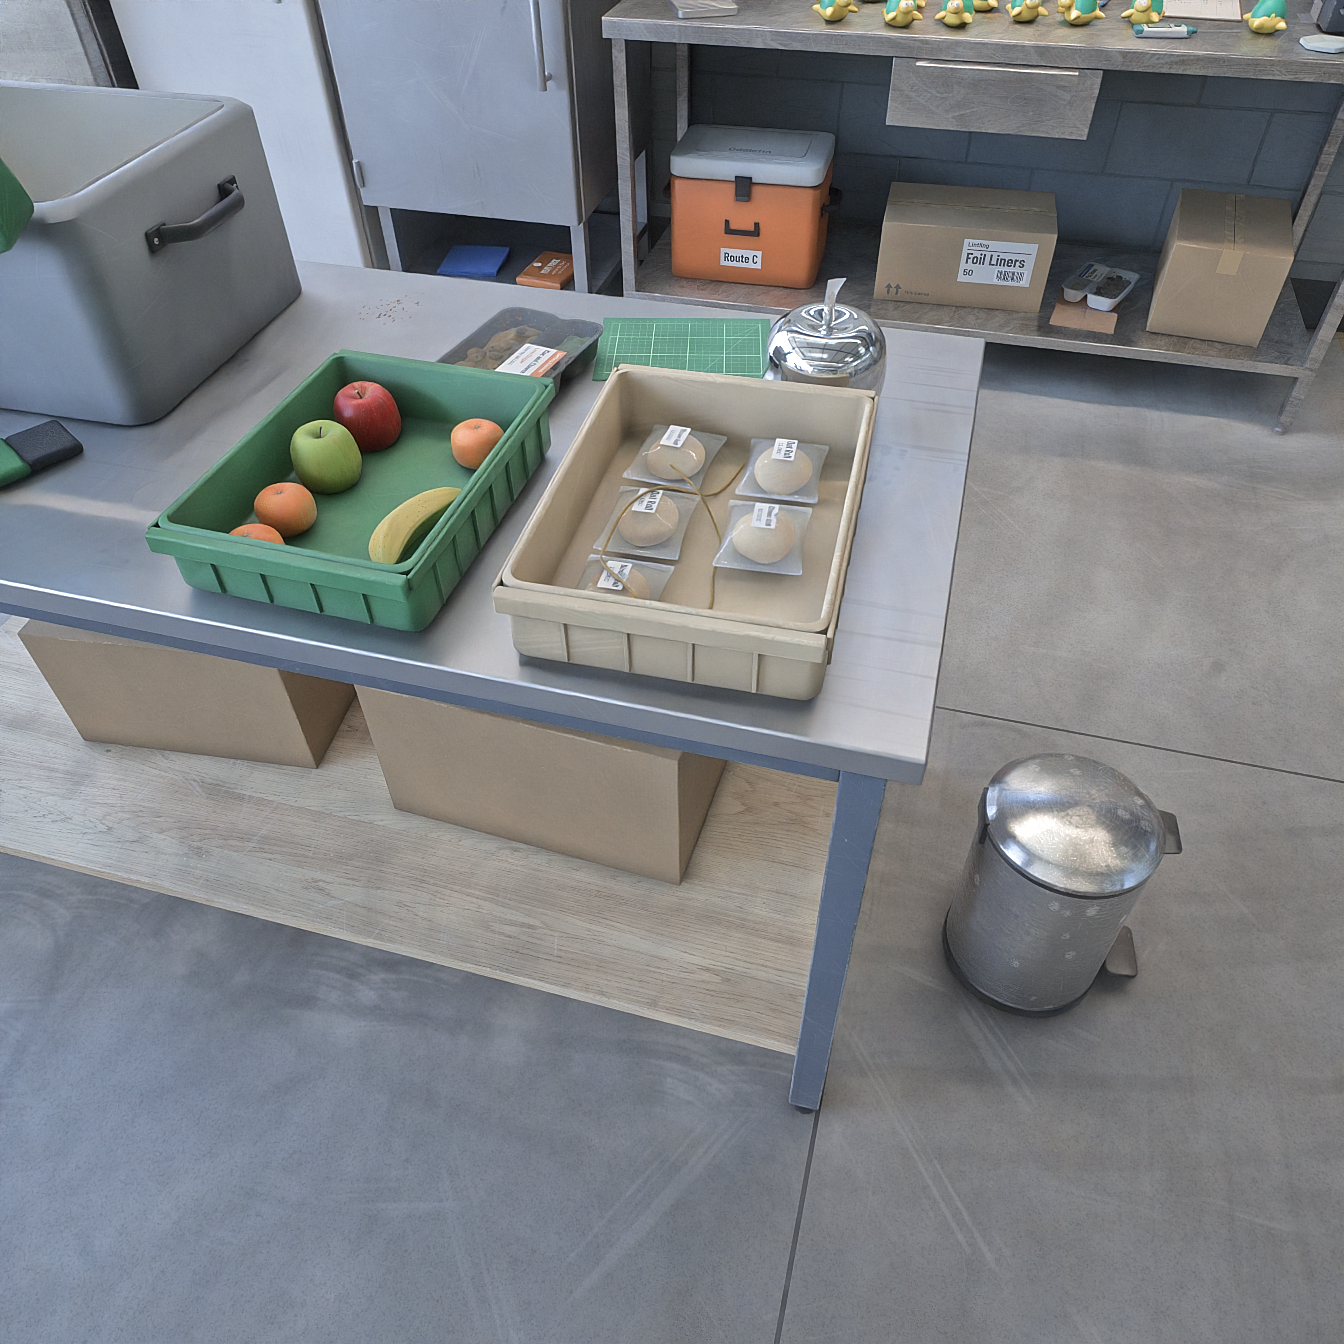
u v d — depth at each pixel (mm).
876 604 1060
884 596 1069
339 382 1273
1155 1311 1364
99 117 1451
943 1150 1511
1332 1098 1558
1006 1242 1424
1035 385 3028
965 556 2476
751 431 1219
